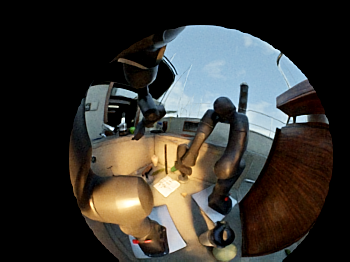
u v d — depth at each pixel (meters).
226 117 0.287
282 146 0.151
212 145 0.552
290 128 0.100
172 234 0.181
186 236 0.194
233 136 0.279
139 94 0.153
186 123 1.134
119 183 0.057
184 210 0.355
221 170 0.266
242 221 0.223
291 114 0.086
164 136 0.663
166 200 0.391
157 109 0.259
